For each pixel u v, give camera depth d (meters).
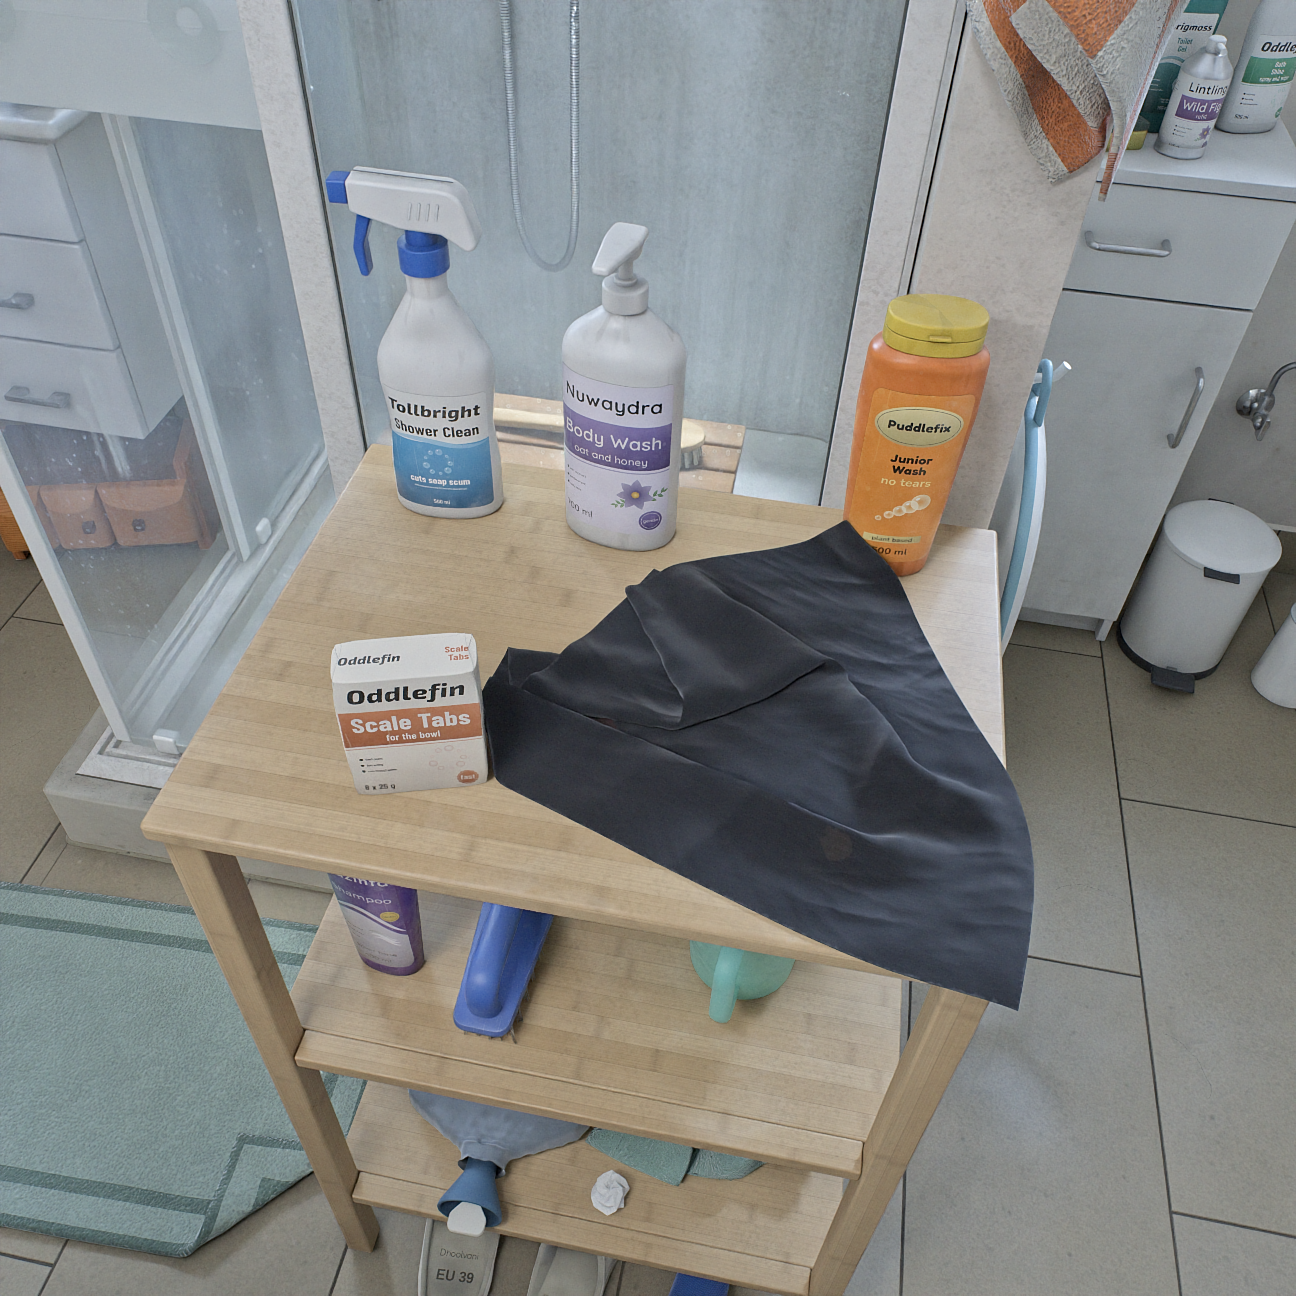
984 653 0.832
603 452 0.835
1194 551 1.772
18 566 2.043
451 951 1.008
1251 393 1.895
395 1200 1.157
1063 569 1.875
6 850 1.631
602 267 0.713
